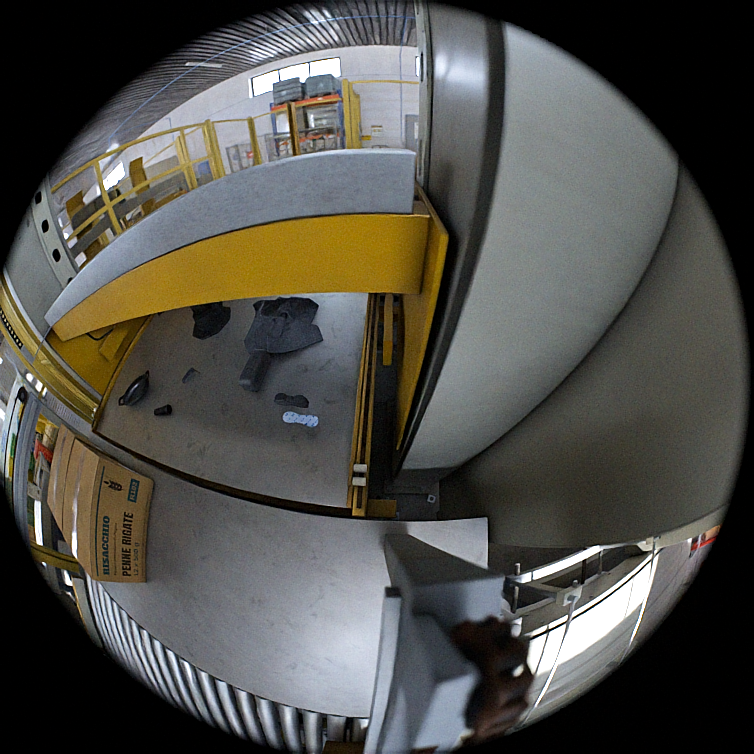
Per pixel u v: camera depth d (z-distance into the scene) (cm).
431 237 23.2
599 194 7.6
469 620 6.2
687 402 6.6
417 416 49.4
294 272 29.8
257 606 35.7
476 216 15.8
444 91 12.3
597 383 21.7
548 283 15.9
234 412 66.9
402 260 27.6
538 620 30.7
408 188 19.2
